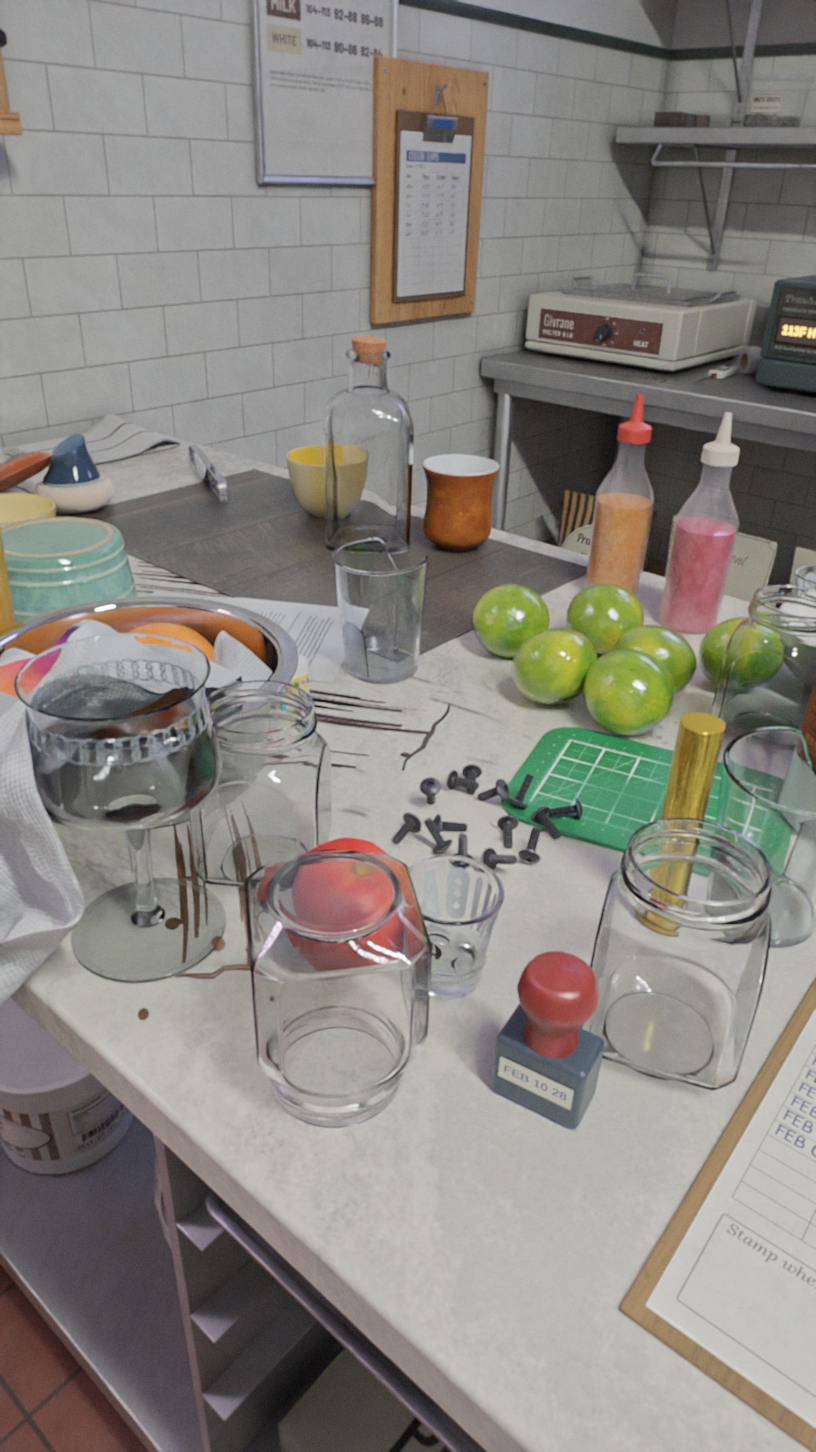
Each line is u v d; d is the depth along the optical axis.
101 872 0.556
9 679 0.500
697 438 2.611
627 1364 0.333
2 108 1.215
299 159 1.602
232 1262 0.768
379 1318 0.350
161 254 1.476
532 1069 0.409
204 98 1.440
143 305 1.483
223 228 1.542
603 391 1.988
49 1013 0.473
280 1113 0.418
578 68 2.068
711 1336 0.338
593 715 0.698
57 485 1.089
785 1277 0.357
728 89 2.253
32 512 0.960
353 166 1.693
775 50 2.159
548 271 2.239
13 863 0.462
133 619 0.704
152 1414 0.933
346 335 1.826
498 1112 0.421
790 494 2.503
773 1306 0.347
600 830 0.599
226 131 1.487
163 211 1.453
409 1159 0.400
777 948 0.516
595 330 2.079
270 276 1.645
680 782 0.482
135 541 1.039
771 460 2.503
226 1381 0.815
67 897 0.447
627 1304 0.348
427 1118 0.417
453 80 1.783
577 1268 0.362
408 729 0.708
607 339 2.068
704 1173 0.395
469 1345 0.337
